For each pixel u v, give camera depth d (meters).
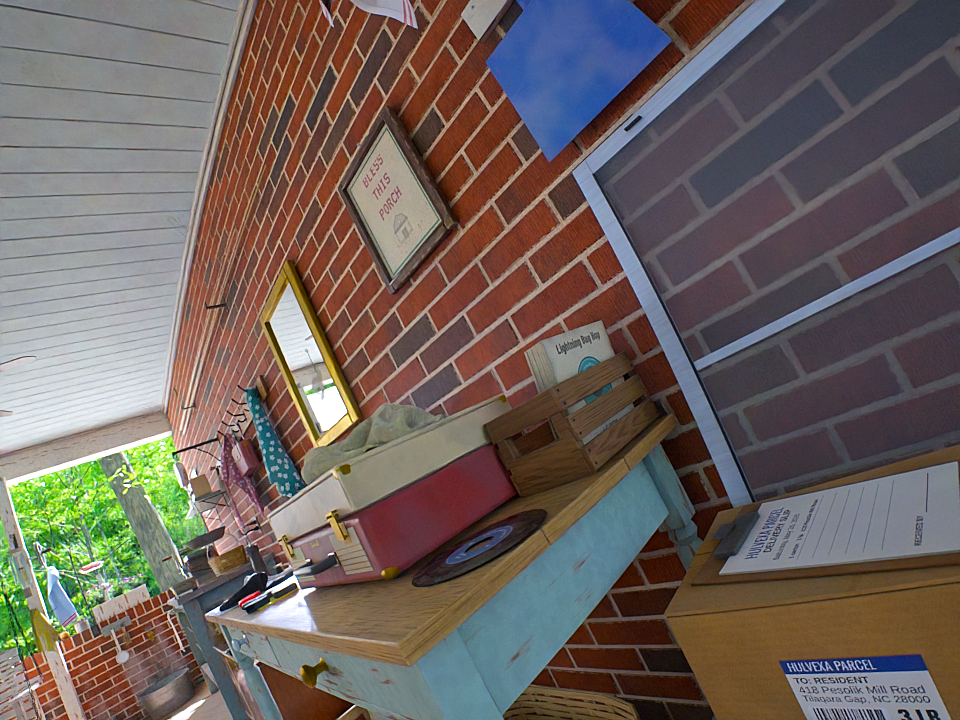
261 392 2.027
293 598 0.804
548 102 0.706
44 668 2.944
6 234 1.671
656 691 0.894
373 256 1.179
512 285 0.920
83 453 3.718
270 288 1.748
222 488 2.895
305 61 1.242
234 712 2.206
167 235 2.227
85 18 1.174
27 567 2.950
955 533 0.264
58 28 1.154
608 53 0.622
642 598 0.870
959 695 0.245
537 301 0.887
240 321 2.070
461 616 0.368
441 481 0.640
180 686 3.150
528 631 0.461
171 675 3.380
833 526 0.359
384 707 0.485
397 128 1.002
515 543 0.442
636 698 0.941
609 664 0.972
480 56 0.831
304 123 1.318
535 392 0.944
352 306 1.348
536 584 0.494
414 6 0.914
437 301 1.085
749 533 0.434
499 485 0.699
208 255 2.217
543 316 0.886
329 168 1.273
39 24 1.117
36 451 3.498
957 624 0.241
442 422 0.687
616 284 0.763
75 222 1.824
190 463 3.969
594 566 0.557
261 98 1.475
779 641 0.323
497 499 0.685
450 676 0.376
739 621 0.343
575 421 0.604
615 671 0.967
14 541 3.005
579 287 0.816
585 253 0.793
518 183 0.849
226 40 1.472
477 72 0.846
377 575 0.557
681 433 0.743
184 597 2.270
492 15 0.769
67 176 1.608
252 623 0.737
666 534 0.801
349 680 0.547
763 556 0.380
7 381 2.542
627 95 0.665
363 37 1.046
